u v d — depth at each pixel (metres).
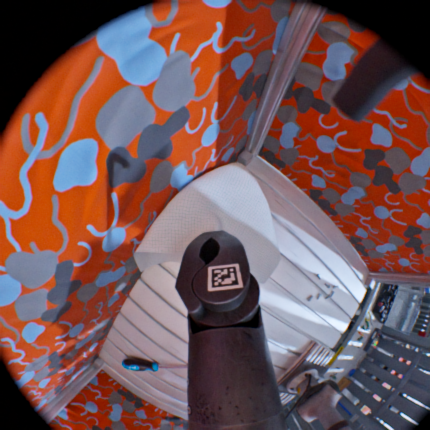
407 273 0.208
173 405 0.258
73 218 0.068
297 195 0.347
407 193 0.116
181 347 0.286
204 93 0.089
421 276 0.154
